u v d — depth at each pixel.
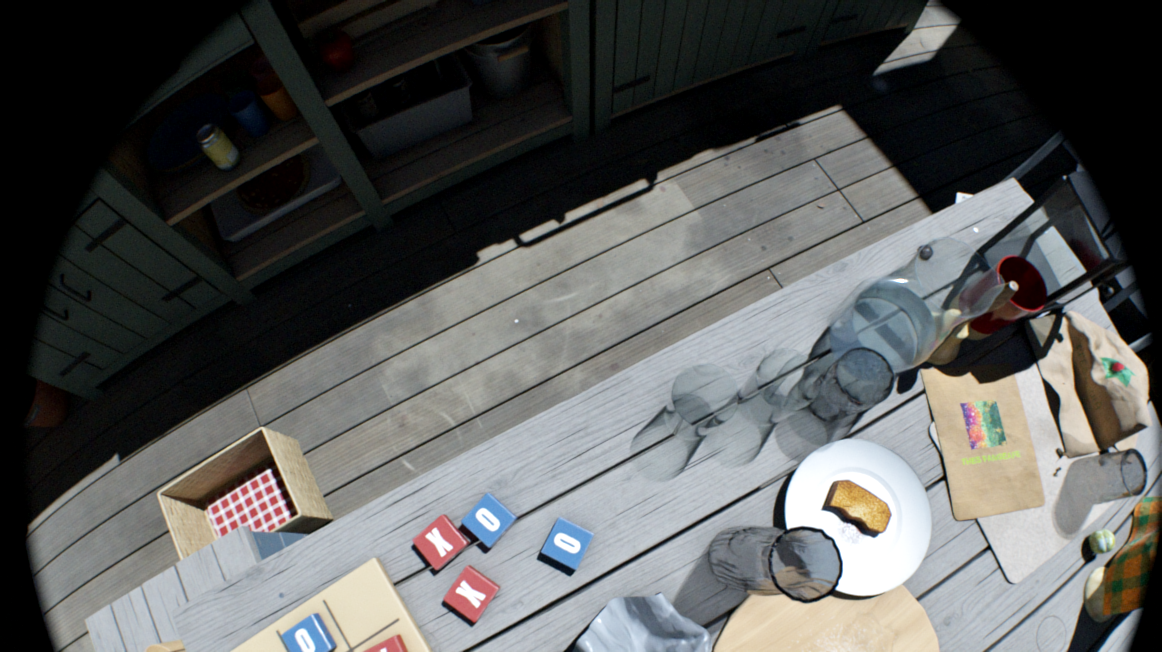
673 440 0.648
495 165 1.514
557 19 1.290
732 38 1.442
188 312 1.365
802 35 1.556
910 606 0.599
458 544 0.604
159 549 1.340
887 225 1.546
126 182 0.937
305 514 1.219
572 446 0.646
